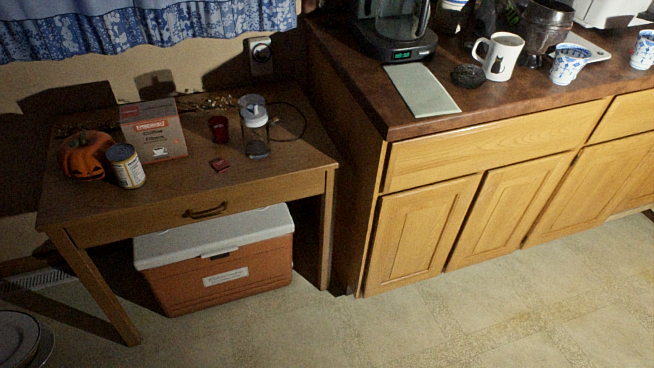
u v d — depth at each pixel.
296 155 1.165
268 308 1.594
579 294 1.676
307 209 1.959
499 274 1.733
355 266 1.423
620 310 1.630
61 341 1.480
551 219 1.575
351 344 1.503
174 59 1.283
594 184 1.471
